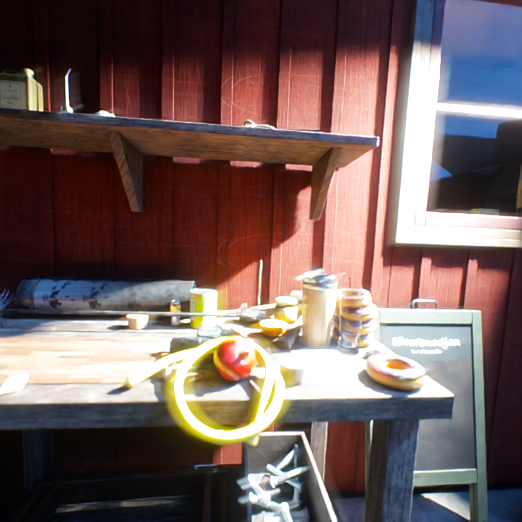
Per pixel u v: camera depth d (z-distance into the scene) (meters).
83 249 0.954
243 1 0.924
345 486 1.141
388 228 1.049
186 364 0.484
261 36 0.940
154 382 0.482
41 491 0.828
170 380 0.483
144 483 0.867
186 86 0.933
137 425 0.430
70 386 0.459
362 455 1.126
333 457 1.123
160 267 0.984
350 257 1.046
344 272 1.050
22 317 0.822
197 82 0.935
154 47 0.912
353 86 0.985
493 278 1.111
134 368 0.525
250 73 0.948
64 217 0.938
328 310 0.654
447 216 1.065
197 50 0.926
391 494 0.520
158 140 0.788
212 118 0.951
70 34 0.886
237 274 1.013
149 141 0.799
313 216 0.960
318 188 0.906
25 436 0.882
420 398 0.472
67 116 0.685
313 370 0.543
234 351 0.477
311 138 0.746
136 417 0.429
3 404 0.408
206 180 0.970
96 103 0.913
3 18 0.864
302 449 0.939
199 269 0.998
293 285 1.036
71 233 0.945
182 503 0.850
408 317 1.037
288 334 0.684
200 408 0.437
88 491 0.847
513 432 1.192
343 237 1.036
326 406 0.457
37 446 0.889
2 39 0.870
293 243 1.021
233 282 1.014
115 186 0.944
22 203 0.922
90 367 0.522
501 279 1.115
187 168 0.960
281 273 1.028
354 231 1.038
